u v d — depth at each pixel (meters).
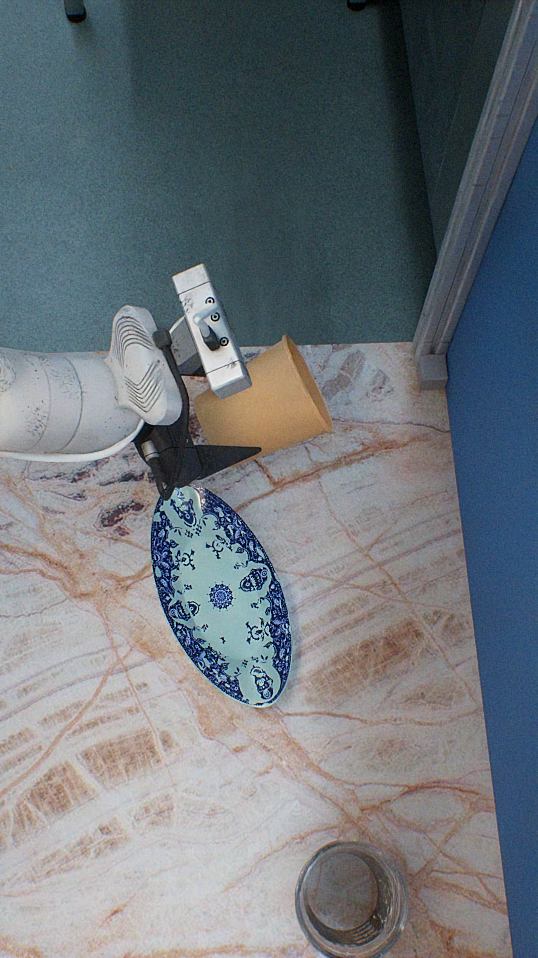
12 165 1.971
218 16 2.133
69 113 2.025
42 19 2.133
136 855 0.766
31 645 0.833
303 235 1.898
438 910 0.749
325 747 0.798
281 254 1.880
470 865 0.761
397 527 0.874
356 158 1.973
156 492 0.889
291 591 0.851
